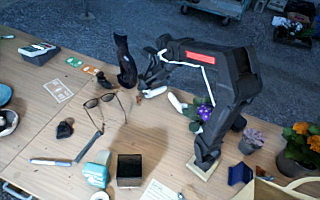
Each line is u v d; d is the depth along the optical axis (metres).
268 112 2.214
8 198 1.466
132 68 0.893
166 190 0.698
